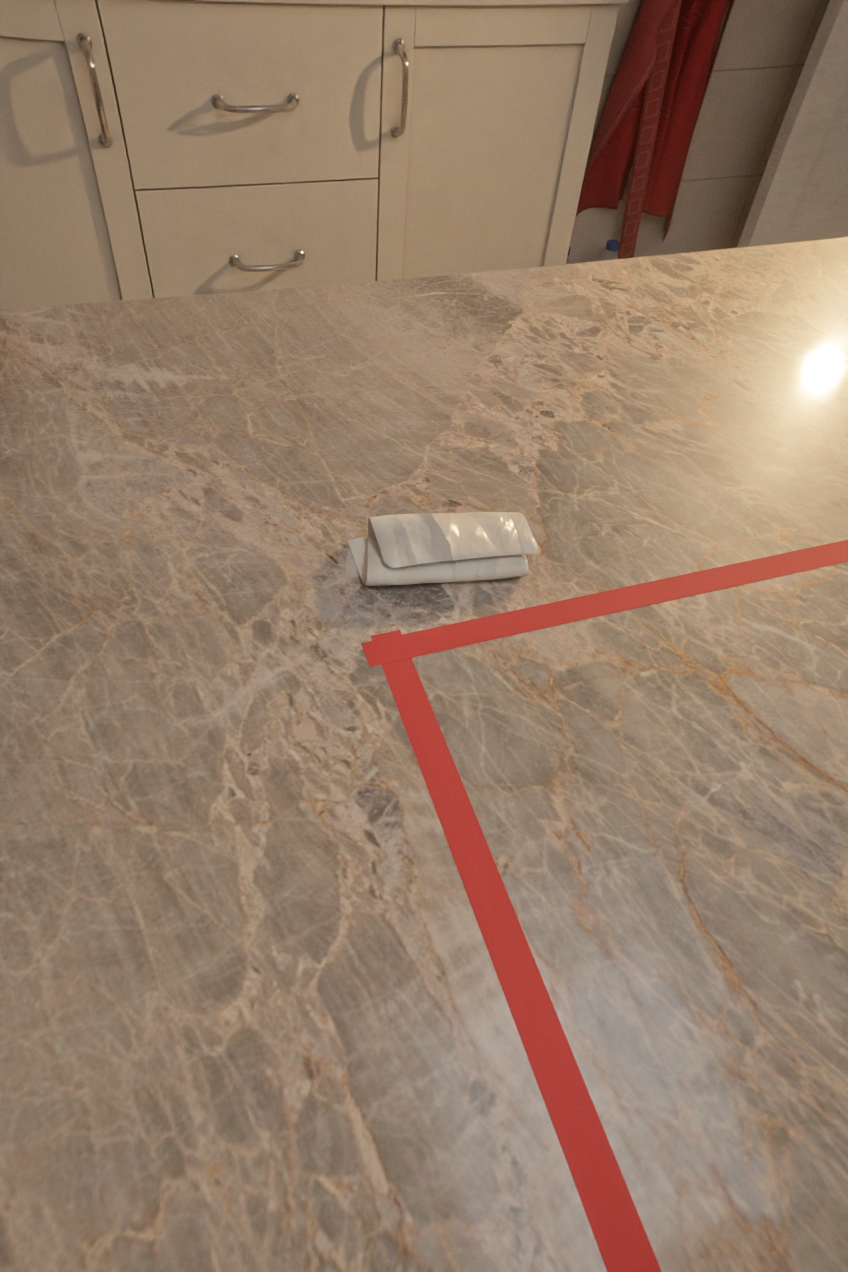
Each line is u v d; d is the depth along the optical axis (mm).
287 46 1373
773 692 587
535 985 438
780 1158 397
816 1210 386
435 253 1728
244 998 423
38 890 452
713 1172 390
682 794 524
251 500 682
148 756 512
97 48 1294
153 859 468
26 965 426
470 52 1481
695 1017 435
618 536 688
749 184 2361
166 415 750
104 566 618
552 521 695
